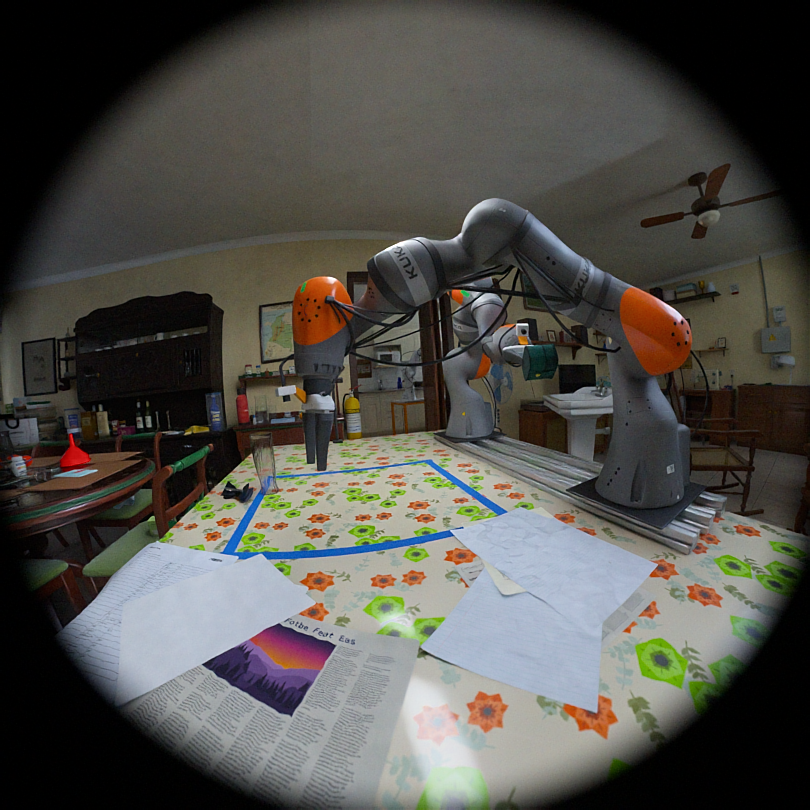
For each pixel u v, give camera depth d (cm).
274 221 193.2
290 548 51.3
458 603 34.7
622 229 200.9
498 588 36.4
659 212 156.8
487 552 47.9
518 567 41.2
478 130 112.2
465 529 58.2
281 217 189.9
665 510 39.1
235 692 17.1
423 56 66.7
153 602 26.6
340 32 54.1
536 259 44.1
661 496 40.8
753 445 94.6
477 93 85.5
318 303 49.1
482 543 51.5
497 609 32.0
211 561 41.5
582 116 88.9
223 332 214.0
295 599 35.2
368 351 596.8
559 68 65.8
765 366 186.6
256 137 98.5
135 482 74.0
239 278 214.4
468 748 13.2
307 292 49.4
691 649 15.8
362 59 66.4
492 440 138.5
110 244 137.3
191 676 17.5
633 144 98.0
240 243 209.7
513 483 82.9
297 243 228.1
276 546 51.5
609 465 53.4
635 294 40.8
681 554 30.6
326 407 49.0
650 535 38.1
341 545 54.0
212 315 186.5
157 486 61.3
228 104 73.5
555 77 70.4
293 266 229.2
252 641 24.8
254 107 79.5
